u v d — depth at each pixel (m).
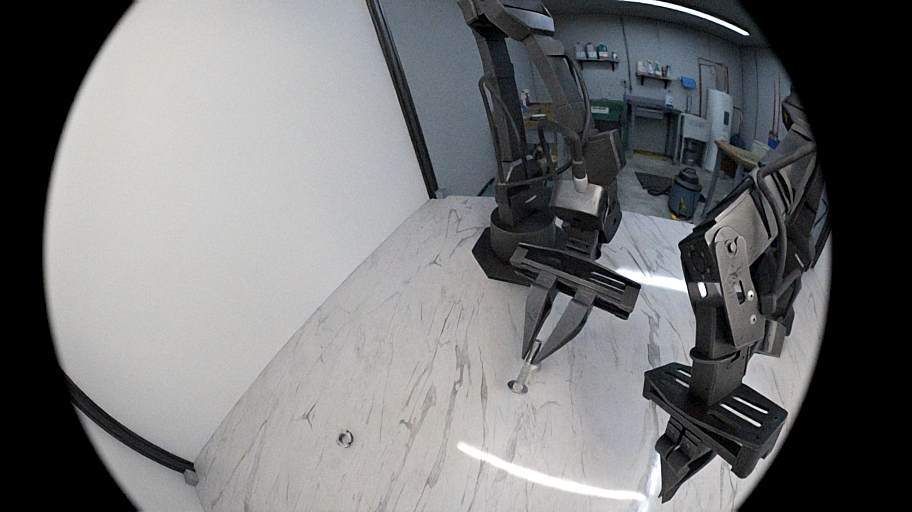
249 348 0.334
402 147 0.609
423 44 0.924
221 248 0.281
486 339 0.322
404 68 0.873
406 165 0.637
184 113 0.165
